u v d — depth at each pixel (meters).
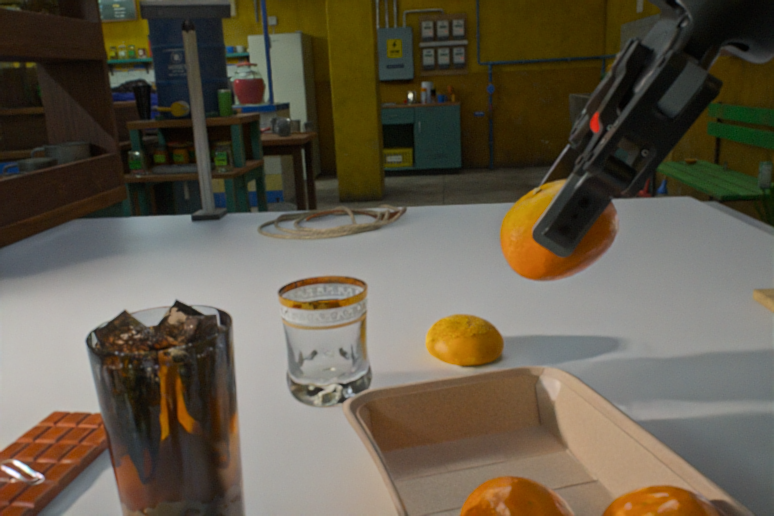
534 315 0.777
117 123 3.081
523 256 0.363
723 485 0.448
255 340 0.745
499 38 7.895
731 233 1.098
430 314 0.798
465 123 8.165
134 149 2.979
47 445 0.528
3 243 1.372
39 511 0.457
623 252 1.020
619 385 0.596
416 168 7.888
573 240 0.334
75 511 0.456
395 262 1.030
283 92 7.655
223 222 1.402
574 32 7.809
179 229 1.355
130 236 1.314
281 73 7.605
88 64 1.802
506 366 0.646
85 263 1.123
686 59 0.280
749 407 0.546
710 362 0.632
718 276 0.883
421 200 6.391
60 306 0.901
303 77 7.597
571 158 0.398
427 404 0.518
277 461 0.504
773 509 0.421
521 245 0.362
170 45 2.864
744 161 4.227
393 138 8.270
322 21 8.018
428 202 6.271
